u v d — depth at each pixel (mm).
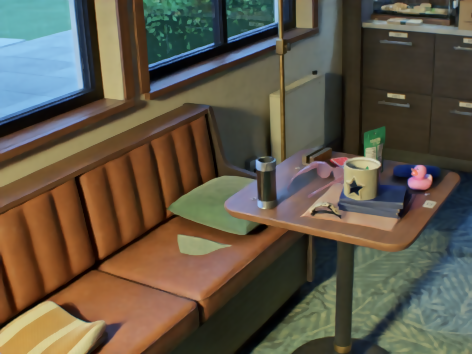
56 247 2249
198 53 3224
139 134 2655
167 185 2724
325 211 2072
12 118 2367
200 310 2269
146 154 2615
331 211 2069
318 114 4021
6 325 2116
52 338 1967
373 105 4399
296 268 2877
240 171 2974
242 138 3504
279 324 2849
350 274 2362
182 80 2937
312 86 3890
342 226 2014
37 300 2206
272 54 3620
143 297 2247
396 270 3210
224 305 2410
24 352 1913
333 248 3441
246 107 3486
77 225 2333
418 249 3387
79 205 2343
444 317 2829
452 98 4104
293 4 3935
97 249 2446
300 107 3805
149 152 2632
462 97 4067
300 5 3949
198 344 2303
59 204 2269
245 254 2500
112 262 2482
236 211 2145
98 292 2282
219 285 2332
